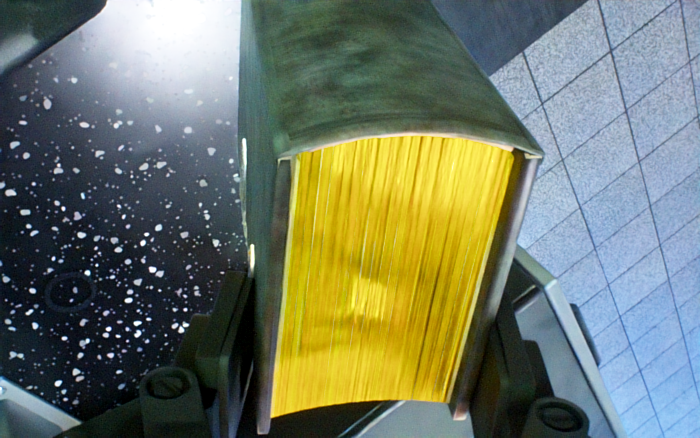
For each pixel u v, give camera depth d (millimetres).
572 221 1961
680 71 1811
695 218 2222
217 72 421
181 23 396
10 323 455
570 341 564
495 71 1547
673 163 2014
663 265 2294
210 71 419
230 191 471
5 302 445
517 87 1604
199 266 494
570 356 568
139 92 408
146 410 141
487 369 168
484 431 167
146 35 392
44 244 434
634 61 1719
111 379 516
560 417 148
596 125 1787
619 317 2360
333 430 514
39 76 379
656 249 2224
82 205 431
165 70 407
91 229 443
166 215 460
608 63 1685
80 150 412
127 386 527
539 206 1866
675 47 1754
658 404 2866
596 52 1648
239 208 482
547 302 513
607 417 668
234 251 500
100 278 465
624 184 1970
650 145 1924
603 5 1579
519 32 1517
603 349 2427
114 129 413
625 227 2086
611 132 1826
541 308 513
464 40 1467
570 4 1534
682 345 2667
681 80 1832
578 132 1773
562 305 528
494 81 1565
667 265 2304
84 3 261
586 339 687
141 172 436
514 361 158
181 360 164
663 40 1722
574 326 552
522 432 141
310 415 531
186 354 166
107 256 458
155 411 141
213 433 155
